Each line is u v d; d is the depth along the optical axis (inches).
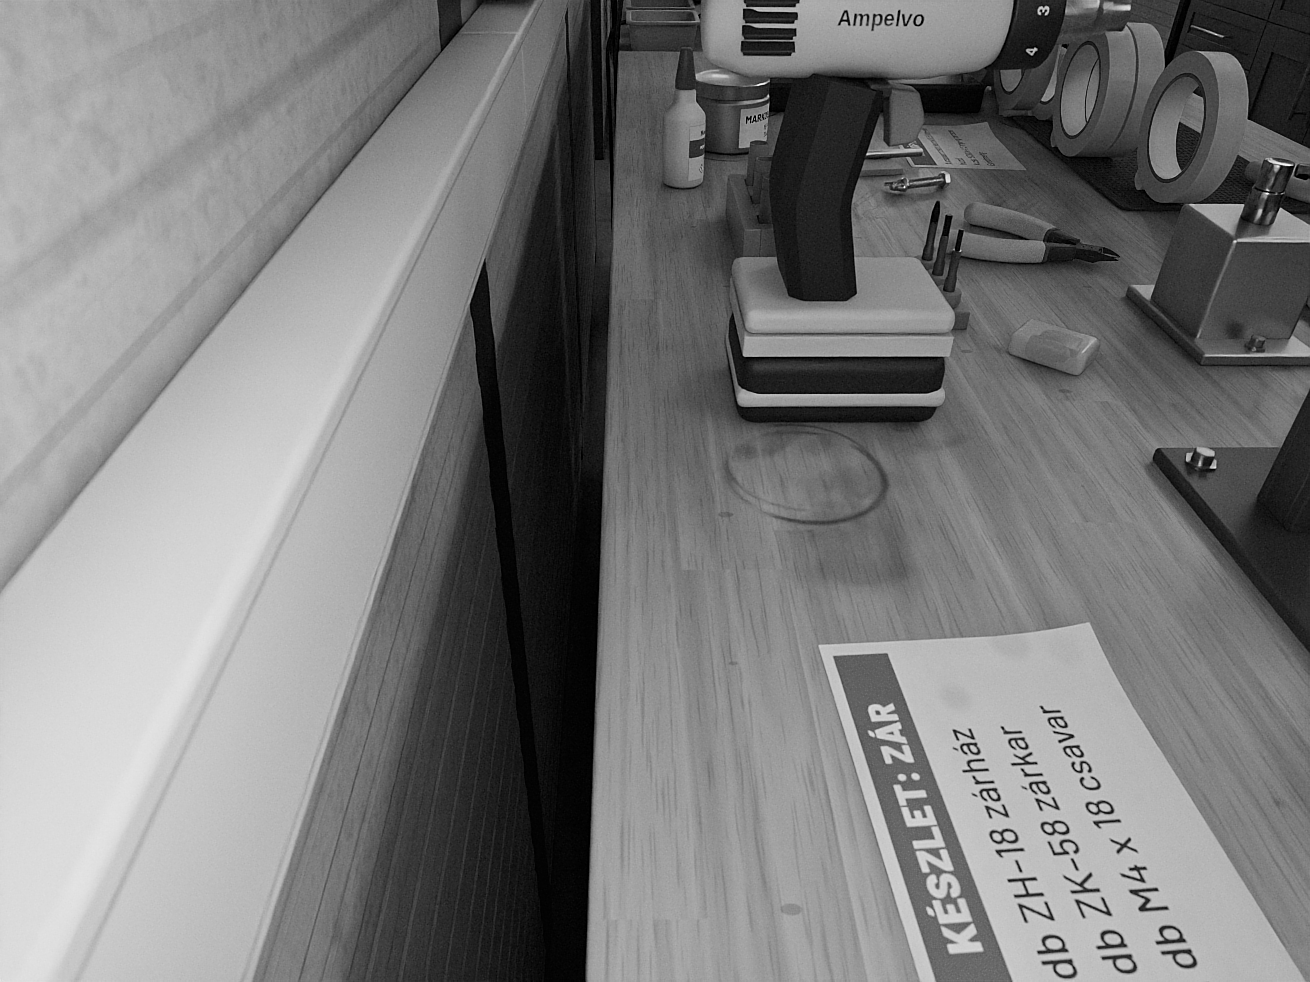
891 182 30.14
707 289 23.95
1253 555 14.82
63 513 6.31
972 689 12.86
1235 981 9.56
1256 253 19.95
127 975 4.38
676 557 15.19
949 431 18.40
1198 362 20.77
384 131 14.13
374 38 14.46
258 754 6.00
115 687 5.00
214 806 5.35
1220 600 14.40
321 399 7.55
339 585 7.72
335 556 7.62
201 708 5.19
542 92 43.46
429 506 18.41
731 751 12.01
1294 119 100.99
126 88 7.31
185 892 4.98
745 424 18.57
